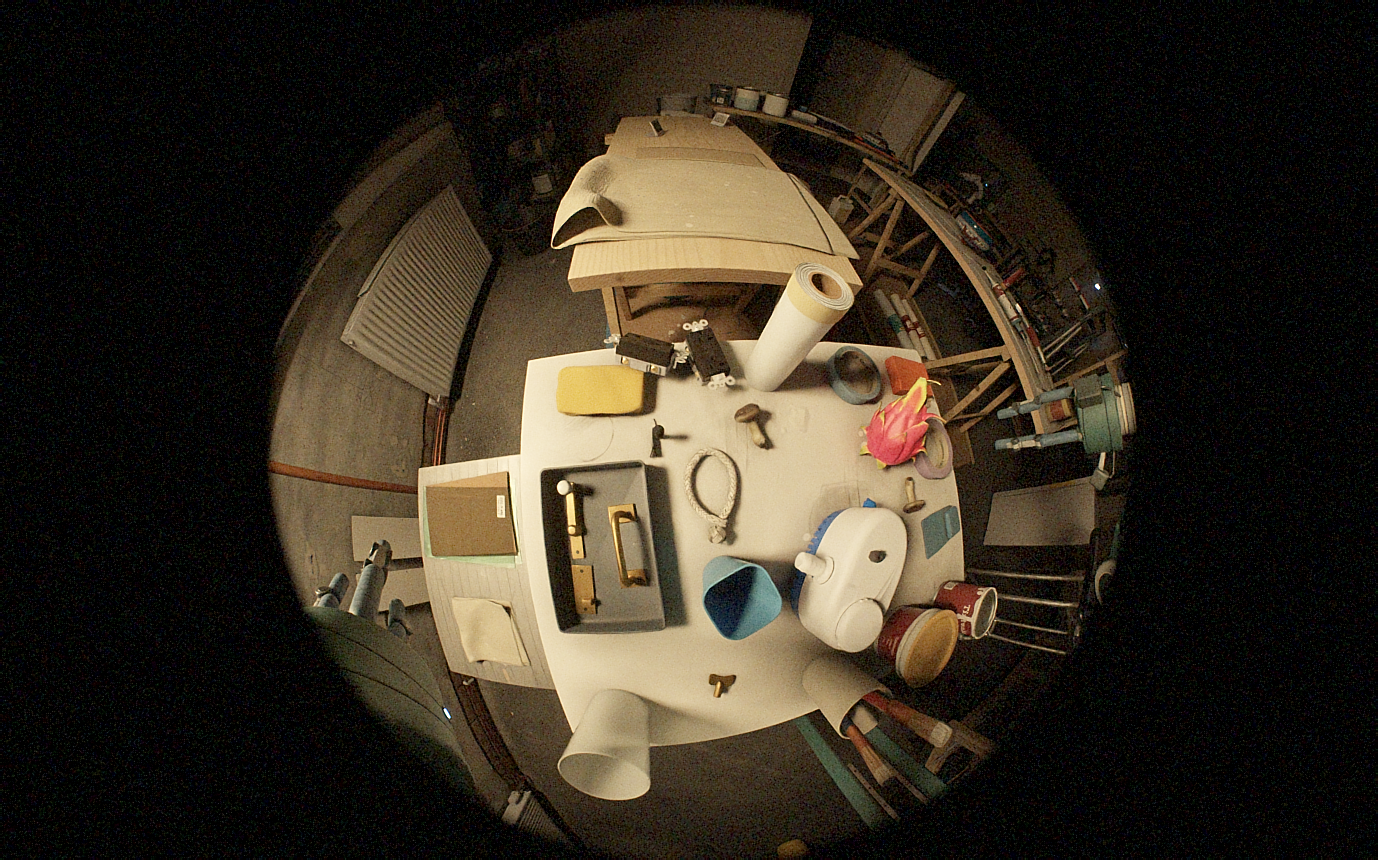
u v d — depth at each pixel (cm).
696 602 27.7
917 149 126.9
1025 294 245.6
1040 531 70.2
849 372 38.7
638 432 32.3
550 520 27.2
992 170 209.2
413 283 57.4
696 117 77.1
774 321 24.4
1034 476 140.7
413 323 62.4
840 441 35.2
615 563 27.6
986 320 190.5
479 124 55.7
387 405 58.5
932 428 36.3
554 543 27.0
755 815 50.4
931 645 19.9
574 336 116.3
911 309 146.8
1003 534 98.2
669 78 107.3
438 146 39.7
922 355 136.0
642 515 29.5
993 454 134.1
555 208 146.0
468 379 104.2
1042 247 169.6
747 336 126.3
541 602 25.2
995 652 88.8
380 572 7.0
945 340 155.9
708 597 23.6
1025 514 87.1
